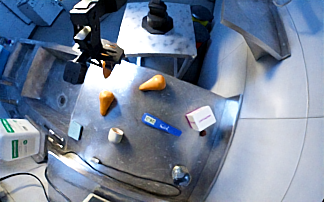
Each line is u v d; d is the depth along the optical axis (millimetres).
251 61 433
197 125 430
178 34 670
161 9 536
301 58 166
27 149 254
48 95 732
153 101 545
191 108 549
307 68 146
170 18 677
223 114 541
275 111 248
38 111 519
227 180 330
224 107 554
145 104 542
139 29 664
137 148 513
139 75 559
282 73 243
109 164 494
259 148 263
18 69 723
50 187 177
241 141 360
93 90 539
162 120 535
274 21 266
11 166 155
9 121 216
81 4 145
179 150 520
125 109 535
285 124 198
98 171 479
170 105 546
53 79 753
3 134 147
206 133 520
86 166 483
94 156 495
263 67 344
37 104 602
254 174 233
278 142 202
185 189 491
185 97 554
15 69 677
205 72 1166
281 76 247
